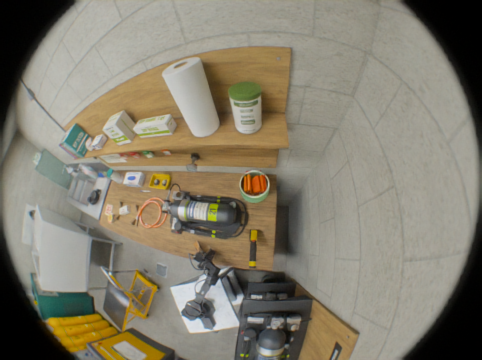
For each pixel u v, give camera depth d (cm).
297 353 40.0
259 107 43.5
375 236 29.7
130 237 100.4
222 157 93.1
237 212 98.7
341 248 49.0
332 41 24.7
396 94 18.4
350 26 17.2
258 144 49.7
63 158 122.6
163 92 48.9
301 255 104.6
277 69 38.2
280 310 58.0
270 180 108.1
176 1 16.9
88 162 123.6
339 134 57.6
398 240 19.6
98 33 16.1
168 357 81.3
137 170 132.5
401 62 11.6
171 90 35.6
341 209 55.0
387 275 19.3
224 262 87.0
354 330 19.1
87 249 113.3
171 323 126.3
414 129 15.3
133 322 120.4
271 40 30.2
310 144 73.5
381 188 30.0
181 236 97.6
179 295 91.4
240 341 50.3
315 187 92.4
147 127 54.2
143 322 123.0
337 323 28.5
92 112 52.5
